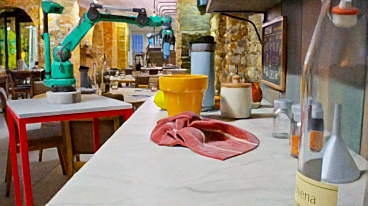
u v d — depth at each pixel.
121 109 1.391
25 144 1.209
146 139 0.827
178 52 7.989
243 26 2.502
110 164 0.636
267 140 0.812
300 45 1.015
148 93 3.182
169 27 1.418
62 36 8.236
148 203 0.468
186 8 7.792
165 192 0.507
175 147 0.756
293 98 1.096
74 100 1.435
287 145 0.765
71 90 1.454
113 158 0.673
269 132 0.896
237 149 0.728
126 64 14.376
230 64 2.554
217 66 5.575
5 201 2.602
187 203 0.468
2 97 2.551
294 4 1.064
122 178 0.564
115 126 2.362
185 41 7.727
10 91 7.106
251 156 0.685
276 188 0.517
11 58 14.914
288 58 1.150
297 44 1.045
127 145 0.771
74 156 2.515
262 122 1.029
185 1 7.767
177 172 0.595
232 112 1.069
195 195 0.496
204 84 1.015
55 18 8.174
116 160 0.661
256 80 1.282
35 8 8.277
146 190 0.514
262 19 1.573
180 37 7.788
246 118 1.087
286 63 1.177
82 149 2.427
